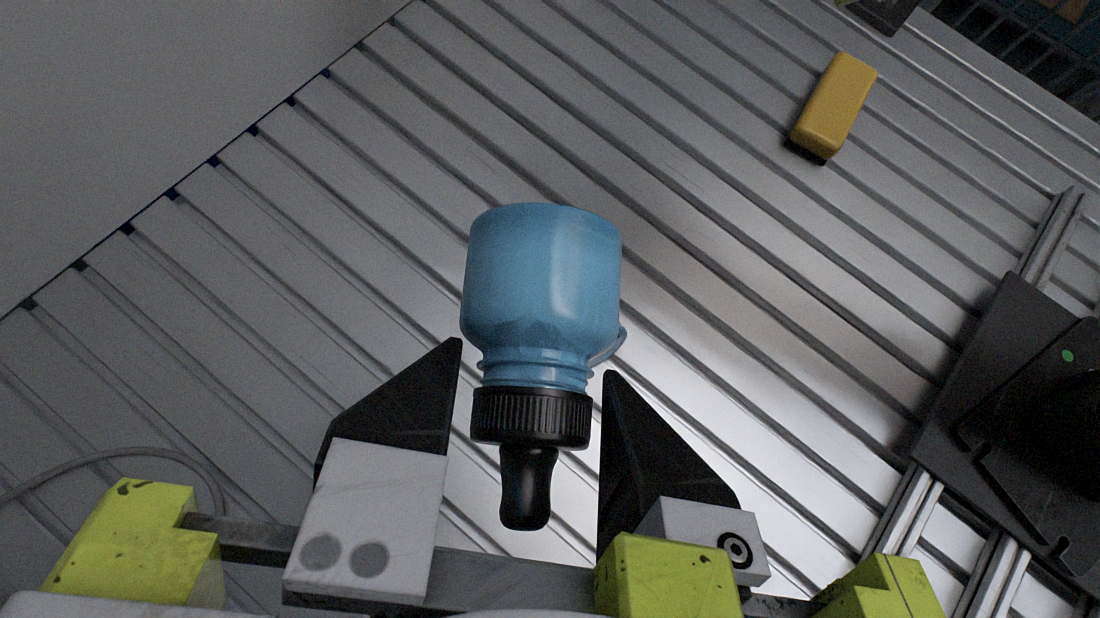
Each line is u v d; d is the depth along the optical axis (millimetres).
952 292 548
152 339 449
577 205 529
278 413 442
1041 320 517
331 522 103
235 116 494
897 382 510
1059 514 452
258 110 511
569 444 166
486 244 177
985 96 630
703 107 581
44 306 447
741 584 124
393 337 470
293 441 437
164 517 107
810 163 575
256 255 479
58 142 388
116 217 464
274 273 477
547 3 610
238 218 487
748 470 482
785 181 564
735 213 546
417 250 497
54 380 431
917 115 610
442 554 109
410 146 528
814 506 467
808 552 455
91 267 461
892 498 475
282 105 526
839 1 247
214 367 447
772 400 491
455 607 102
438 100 548
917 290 543
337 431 128
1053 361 495
